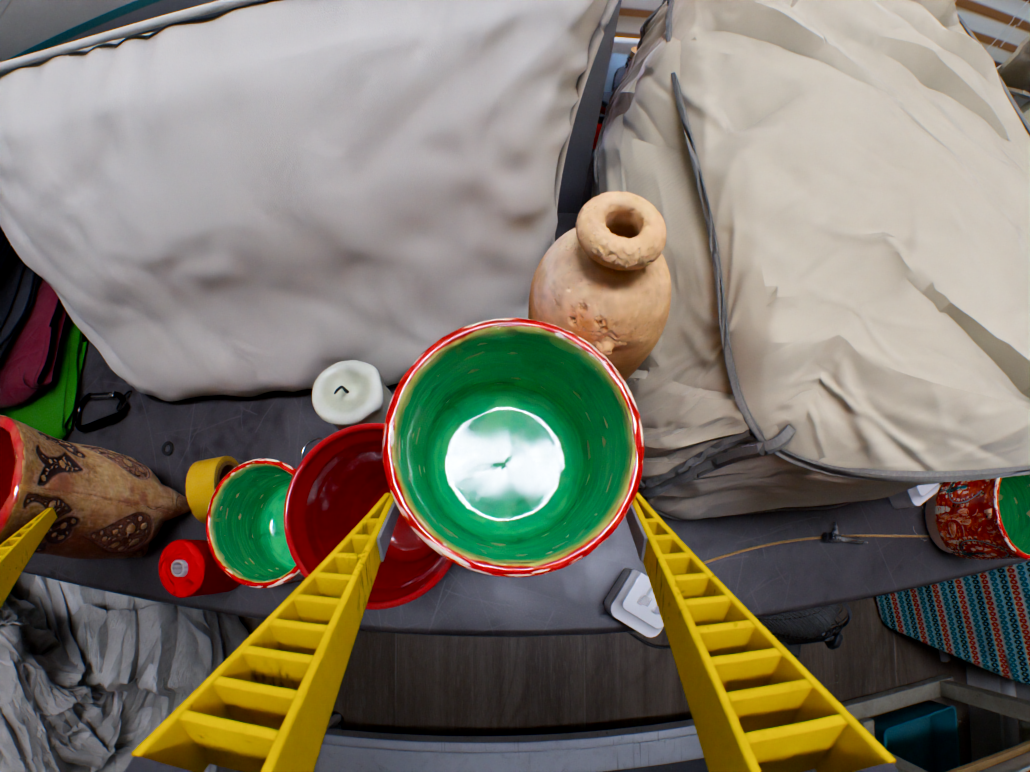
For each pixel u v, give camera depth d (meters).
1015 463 0.135
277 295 0.295
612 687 0.924
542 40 0.199
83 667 0.524
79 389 0.397
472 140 0.231
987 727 0.765
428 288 0.308
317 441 0.379
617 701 0.912
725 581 0.335
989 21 0.350
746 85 0.229
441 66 0.205
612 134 0.341
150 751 0.060
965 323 0.153
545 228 0.306
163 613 0.690
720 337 0.231
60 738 0.453
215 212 0.233
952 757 0.739
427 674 0.940
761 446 0.201
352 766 0.744
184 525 0.352
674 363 0.258
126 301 0.282
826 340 0.182
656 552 0.124
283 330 0.320
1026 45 0.222
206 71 0.195
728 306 0.218
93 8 0.207
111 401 0.392
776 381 0.197
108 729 0.531
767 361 0.197
